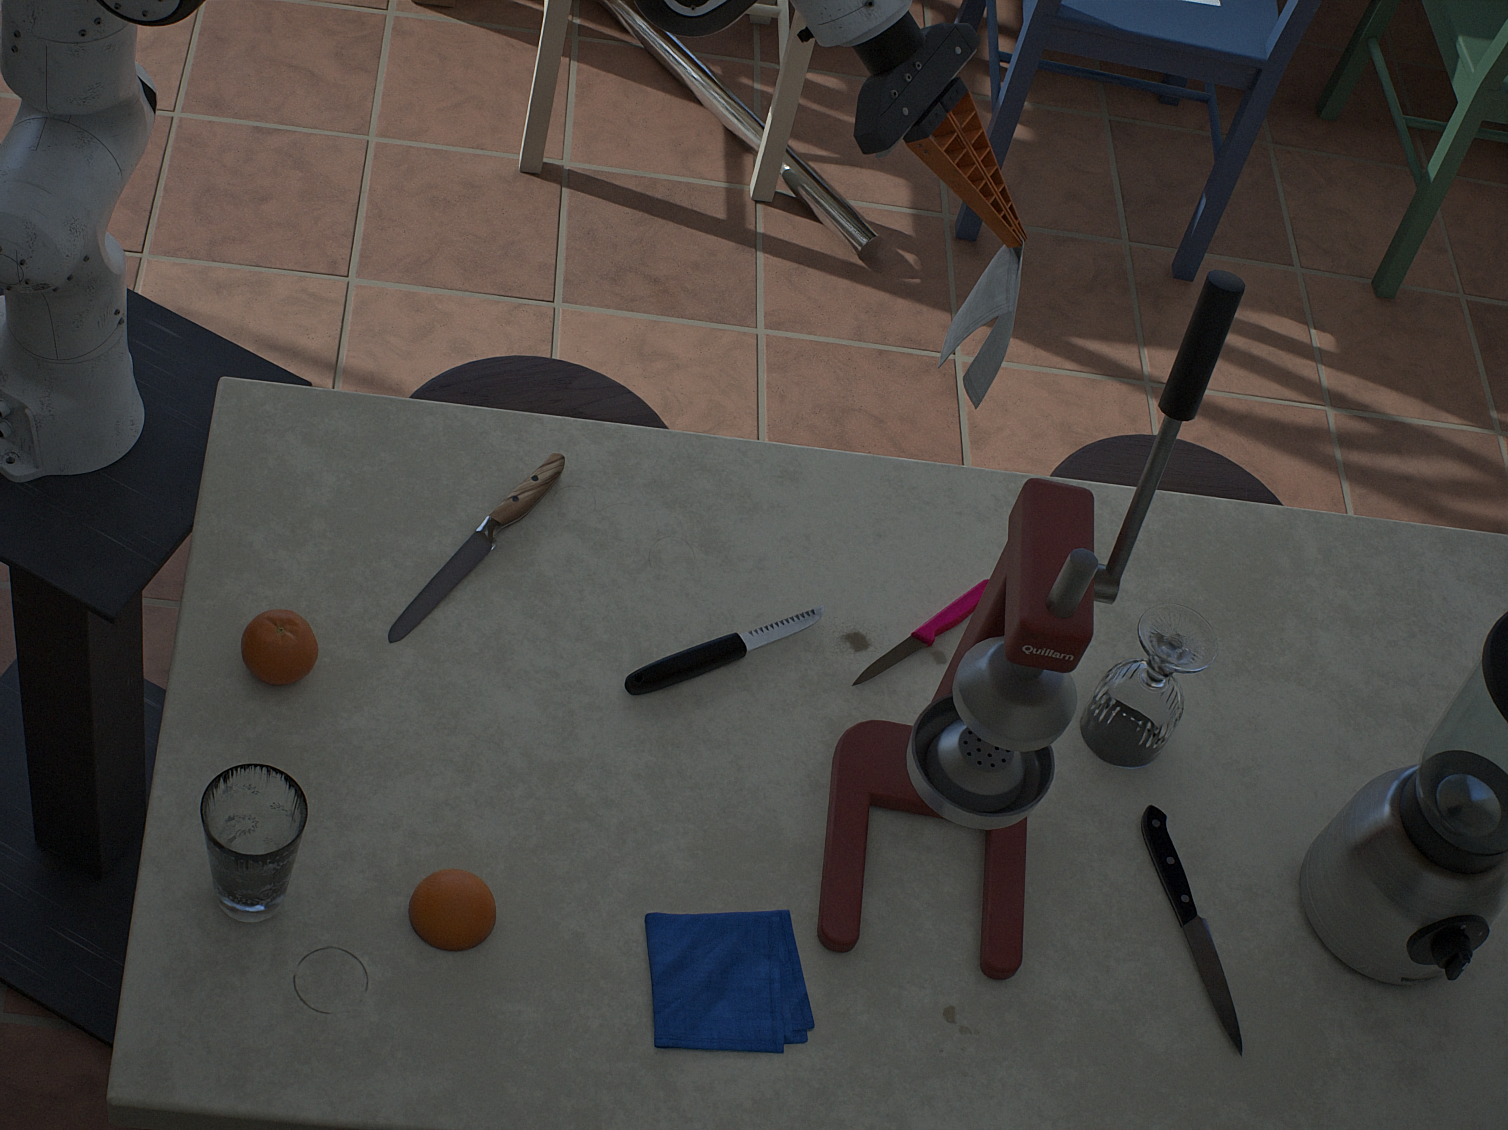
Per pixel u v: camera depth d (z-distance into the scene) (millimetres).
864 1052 1854
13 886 2759
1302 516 2304
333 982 1797
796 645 2083
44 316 2014
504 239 3584
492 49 3841
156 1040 1736
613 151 3751
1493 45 3547
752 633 2069
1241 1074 1909
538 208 3638
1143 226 3902
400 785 1916
